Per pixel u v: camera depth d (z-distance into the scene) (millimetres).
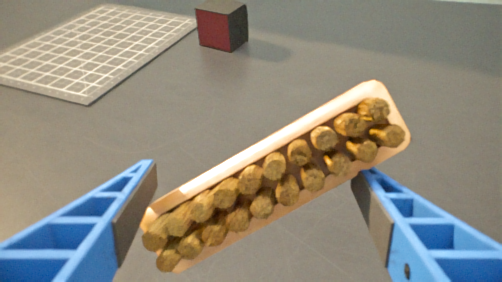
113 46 602
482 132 433
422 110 467
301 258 306
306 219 337
